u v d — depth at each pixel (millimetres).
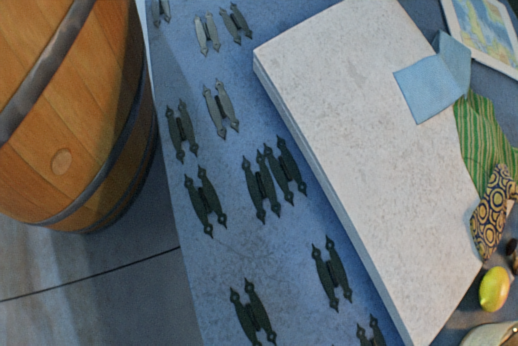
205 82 491
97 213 786
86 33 464
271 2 551
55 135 472
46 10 356
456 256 373
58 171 512
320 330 377
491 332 299
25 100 376
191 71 497
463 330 367
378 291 392
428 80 460
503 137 471
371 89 455
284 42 477
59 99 448
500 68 531
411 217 392
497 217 370
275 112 477
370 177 410
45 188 519
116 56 581
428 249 378
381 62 474
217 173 443
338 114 439
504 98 516
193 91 485
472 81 521
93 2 460
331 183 406
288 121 455
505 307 372
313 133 428
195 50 511
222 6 545
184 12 540
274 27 531
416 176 412
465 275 363
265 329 376
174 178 439
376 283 389
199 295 389
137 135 802
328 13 502
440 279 363
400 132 434
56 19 383
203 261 403
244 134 463
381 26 500
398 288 361
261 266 404
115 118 640
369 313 384
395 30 500
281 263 406
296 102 443
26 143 417
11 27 303
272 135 464
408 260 373
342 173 411
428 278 364
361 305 388
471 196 403
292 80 455
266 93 487
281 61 465
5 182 423
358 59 473
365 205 397
